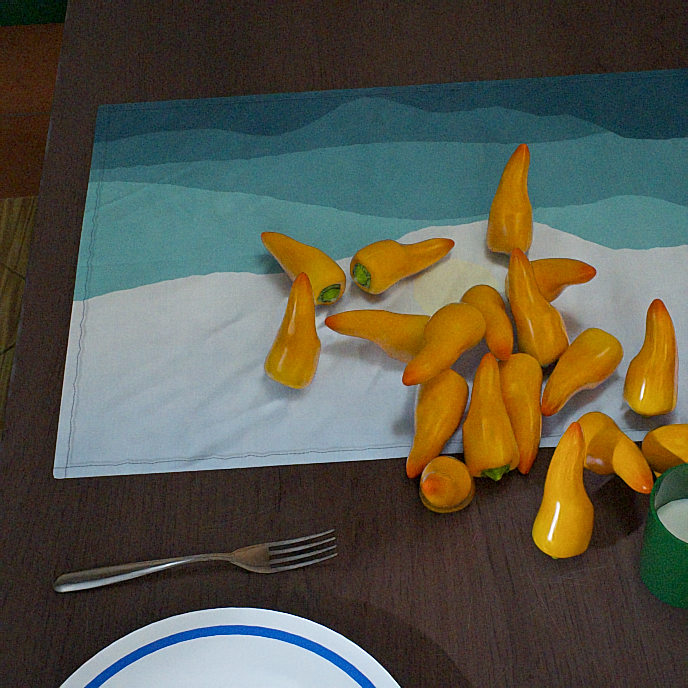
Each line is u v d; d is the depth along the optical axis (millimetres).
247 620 826
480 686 810
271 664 808
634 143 1146
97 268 1066
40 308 1039
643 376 915
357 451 933
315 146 1159
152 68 1245
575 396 959
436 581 861
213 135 1174
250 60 1248
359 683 795
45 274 1065
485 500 902
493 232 1036
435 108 1188
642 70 1216
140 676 805
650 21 1267
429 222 1088
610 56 1232
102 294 1046
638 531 881
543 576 860
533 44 1249
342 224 1091
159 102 1209
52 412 968
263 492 913
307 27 1281
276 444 940
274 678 804
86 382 985
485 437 887
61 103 1214
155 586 866
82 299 1043
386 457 928
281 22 1288
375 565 870
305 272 1005
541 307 952
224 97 1210
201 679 807
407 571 866
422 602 851
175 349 1004
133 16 1304
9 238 1529
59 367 997
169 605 856
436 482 821
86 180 1141
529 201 1037
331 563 873
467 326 925
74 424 959
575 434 851
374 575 865
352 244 1074
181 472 927
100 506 910
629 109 1178
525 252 1061
